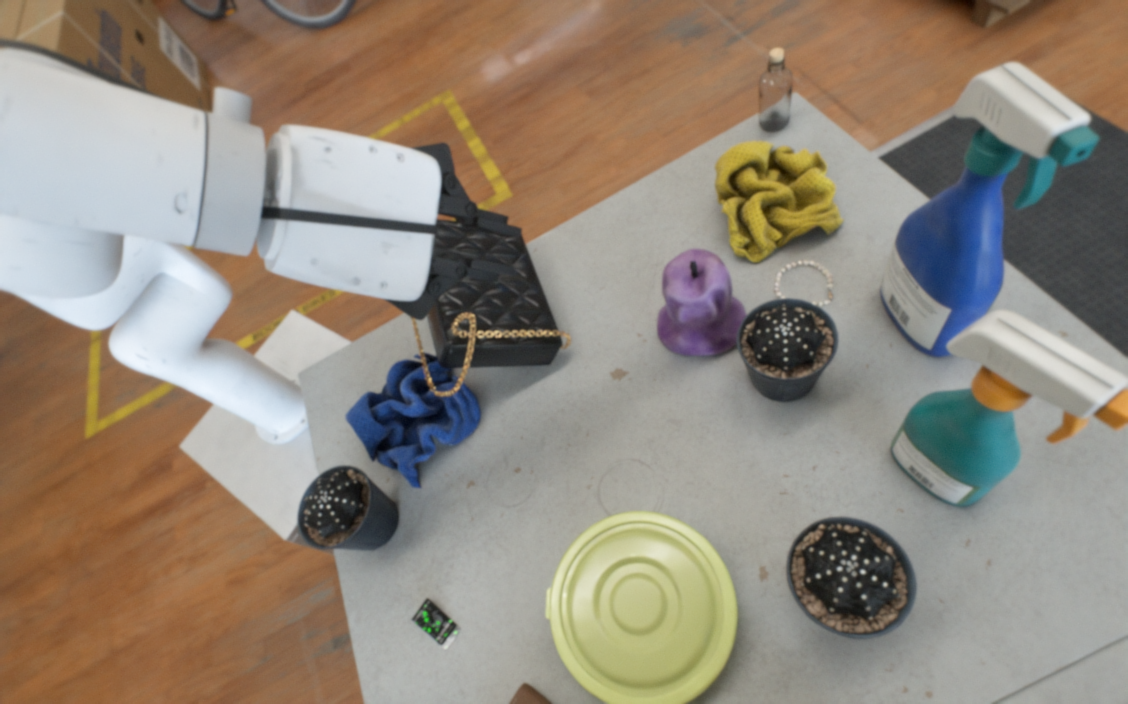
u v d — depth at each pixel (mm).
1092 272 1414
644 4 2439
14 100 256
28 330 2689
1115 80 1635
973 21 1873
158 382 2253
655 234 739
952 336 528
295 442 1003
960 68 1811
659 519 542
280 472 983
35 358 2570
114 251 361
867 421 560
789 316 533
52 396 2410
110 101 280
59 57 298
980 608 469
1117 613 443
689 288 561
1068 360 325
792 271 658
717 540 551
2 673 1836
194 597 1754
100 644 1777
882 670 469
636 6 2449
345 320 2105
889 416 556
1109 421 318
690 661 480
